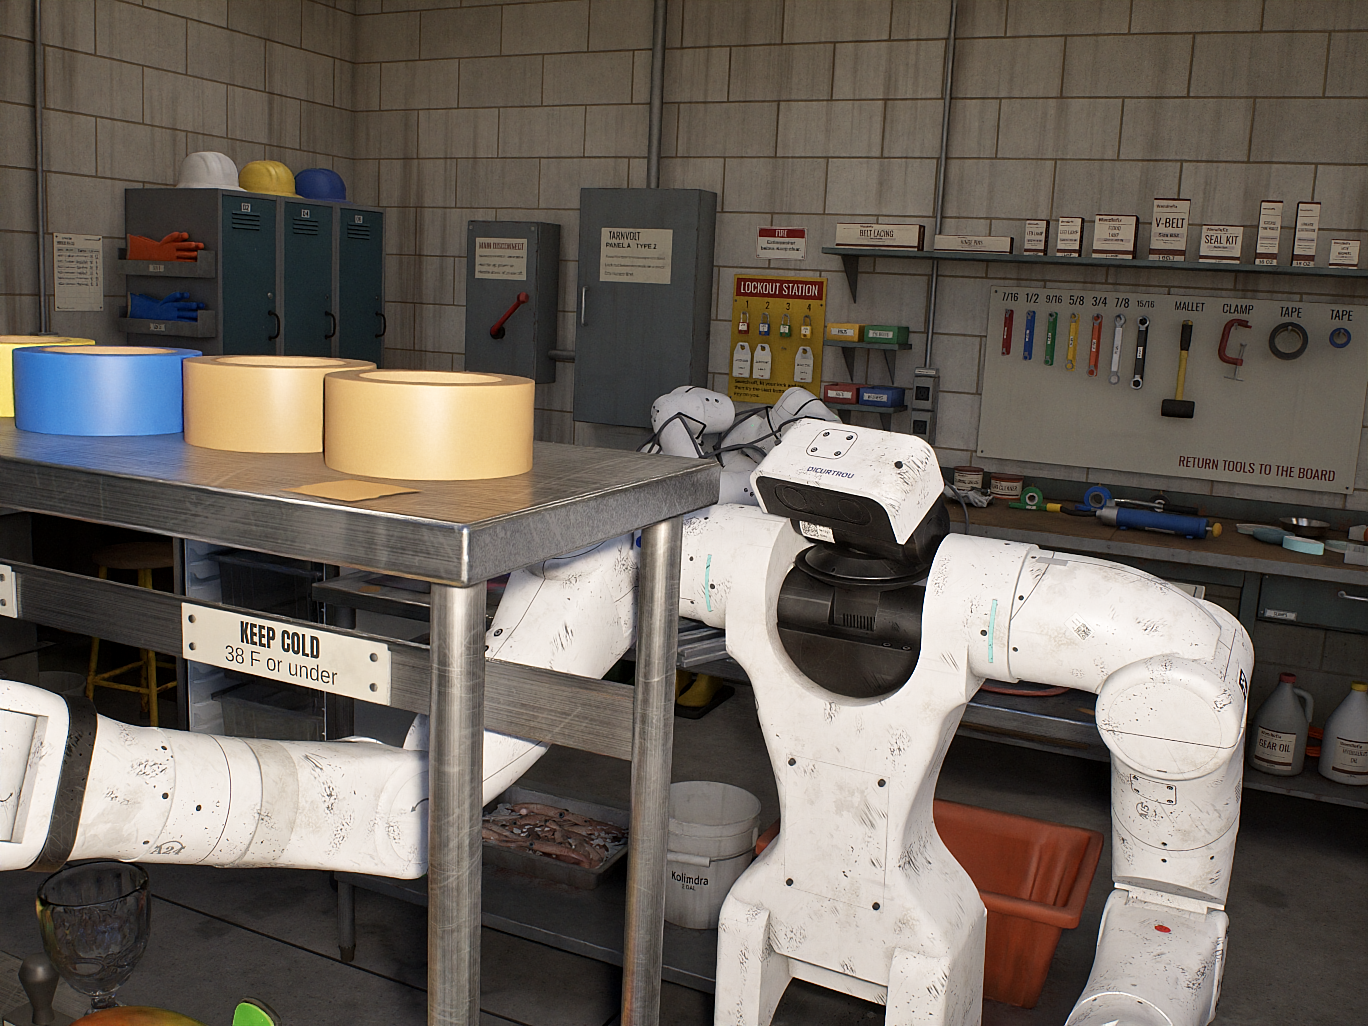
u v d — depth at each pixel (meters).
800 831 0.983
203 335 4.156
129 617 0.982
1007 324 4.262
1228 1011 2.725
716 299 4.750
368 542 0.539
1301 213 3.725
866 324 4.493
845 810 0.958
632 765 0.770
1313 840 3.663
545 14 4.892
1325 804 3.946
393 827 0.830
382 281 4.961
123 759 0.691
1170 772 0.841
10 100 3.863
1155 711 0.826
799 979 1.082
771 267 4.639
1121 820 0.932
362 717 3.091
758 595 0.947
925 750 0.916
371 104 5.301
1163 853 0.912
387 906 3.033
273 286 4.414
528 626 0.966
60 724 0.659
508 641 0.958
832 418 2.677
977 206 4.290
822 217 4.530
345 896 2.736
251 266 4.305
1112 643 0.830
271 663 0.917
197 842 0.728
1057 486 4.283
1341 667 3.992
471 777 0.565
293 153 5.041
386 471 0.624
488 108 5.059
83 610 1.005
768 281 4.640
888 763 0.930
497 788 0.916
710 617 0.985
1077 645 0.840
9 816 0.643
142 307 4.247
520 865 2.746
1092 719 1.977
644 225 4.651
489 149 5.083
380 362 5.010
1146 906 0.974
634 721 0.765
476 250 4.973
